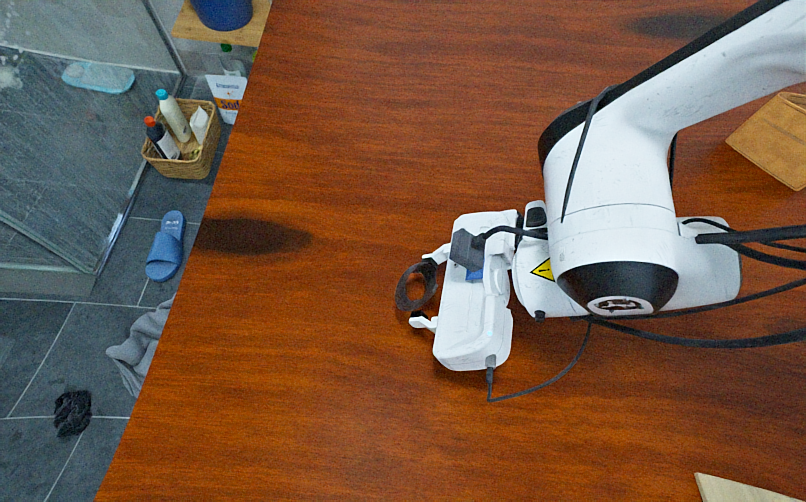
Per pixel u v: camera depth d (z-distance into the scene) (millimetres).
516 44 892
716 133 794
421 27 910
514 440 562
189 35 1561
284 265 664
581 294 378
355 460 548
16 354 1502
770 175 754
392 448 554
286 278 654
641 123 365
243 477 538
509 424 570
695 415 583
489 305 494
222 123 1959
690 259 371
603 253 354
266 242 681
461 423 569
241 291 644
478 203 721
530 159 764
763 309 650
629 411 582
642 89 347
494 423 570
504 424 570
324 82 836
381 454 551
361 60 864
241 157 753
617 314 412
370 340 614
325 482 537
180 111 1821
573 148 392
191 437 557
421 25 912
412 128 791
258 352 604
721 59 296
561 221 386
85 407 1415
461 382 592
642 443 566
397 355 606
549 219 407
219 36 1561
